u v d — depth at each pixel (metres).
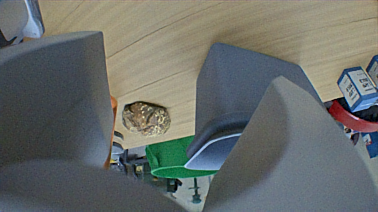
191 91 0.302
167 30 0.191
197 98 0.237
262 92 0.170
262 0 0.157
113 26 0.177
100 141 0.081
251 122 0.056
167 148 1.295
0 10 0.086
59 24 0.160
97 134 0.077
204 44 0.213
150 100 0.318
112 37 0.190
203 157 0.222
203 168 0.225
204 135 0.148
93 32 0.060
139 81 0.269
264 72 0.193
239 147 0.061
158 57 0.228
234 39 0.207
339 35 0.188
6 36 0.103
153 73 0.255
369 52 0.208
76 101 0.055
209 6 0.166
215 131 0.136
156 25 0.183
